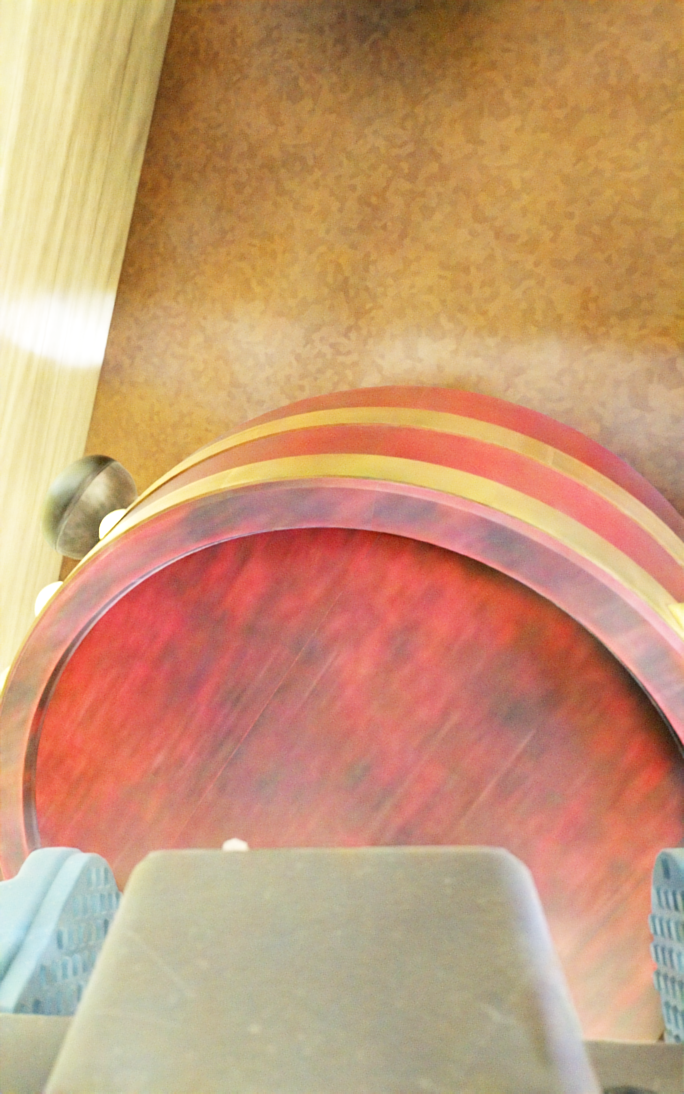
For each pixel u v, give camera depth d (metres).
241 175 0.419
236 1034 0.066
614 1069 0.088
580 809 0.176
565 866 0.179
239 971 0.073
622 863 0.175
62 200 0.410
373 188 0.388
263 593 0.193
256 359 0.424
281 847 0.200
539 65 0.351
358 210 0.393
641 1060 0.089
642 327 0.341
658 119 0.333
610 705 0.172
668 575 0.185
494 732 0.180
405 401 0.234
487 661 0.179
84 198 0.420
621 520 0.194
